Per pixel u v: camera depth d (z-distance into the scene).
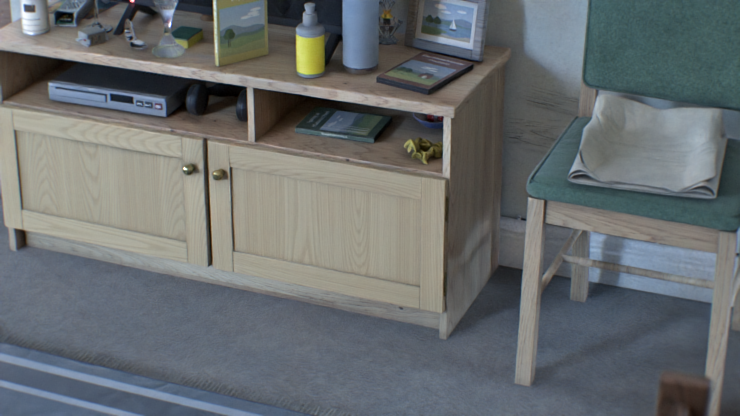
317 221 3.689
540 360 3.609
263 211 3.734
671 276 3.525
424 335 3.711
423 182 3.538
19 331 3.717
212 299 3.863
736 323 3.717
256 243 3.776
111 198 3.888
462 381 3.530
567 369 3.574
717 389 3.337
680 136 3.432
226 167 3.718
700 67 3.484
